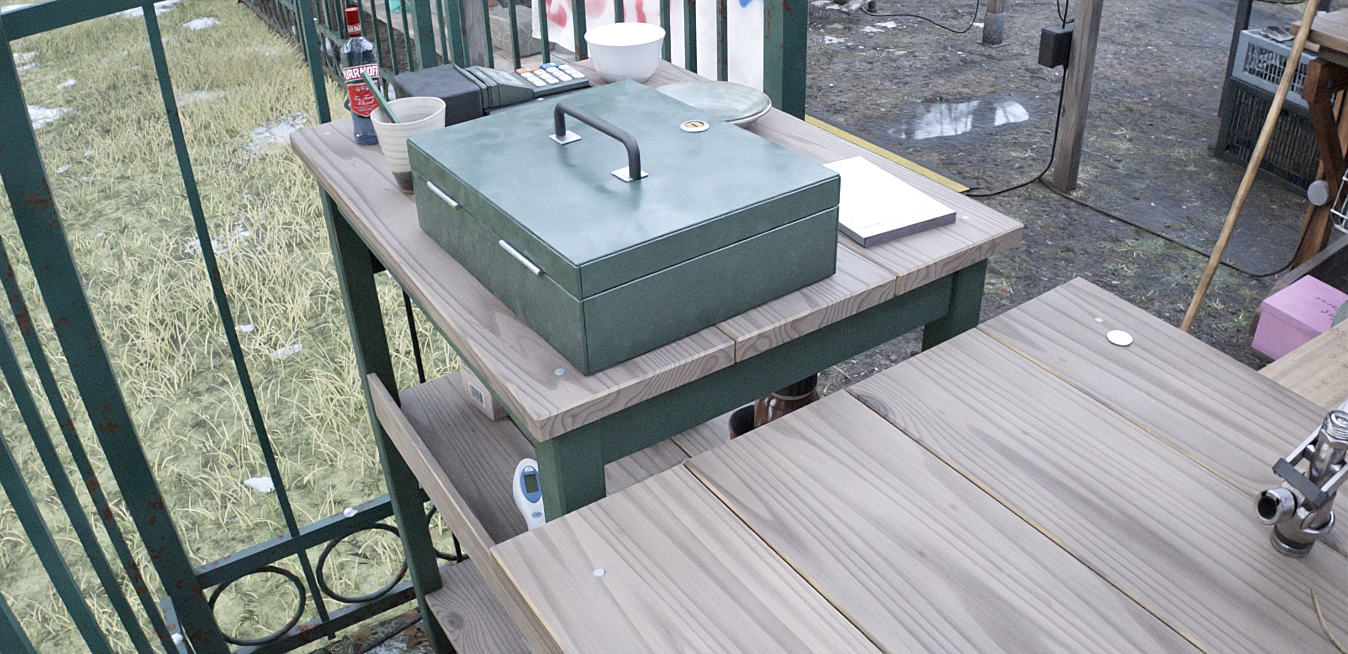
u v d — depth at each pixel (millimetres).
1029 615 577
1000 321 860
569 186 765
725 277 743
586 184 767
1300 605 558
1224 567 594
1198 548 611
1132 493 662
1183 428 719
